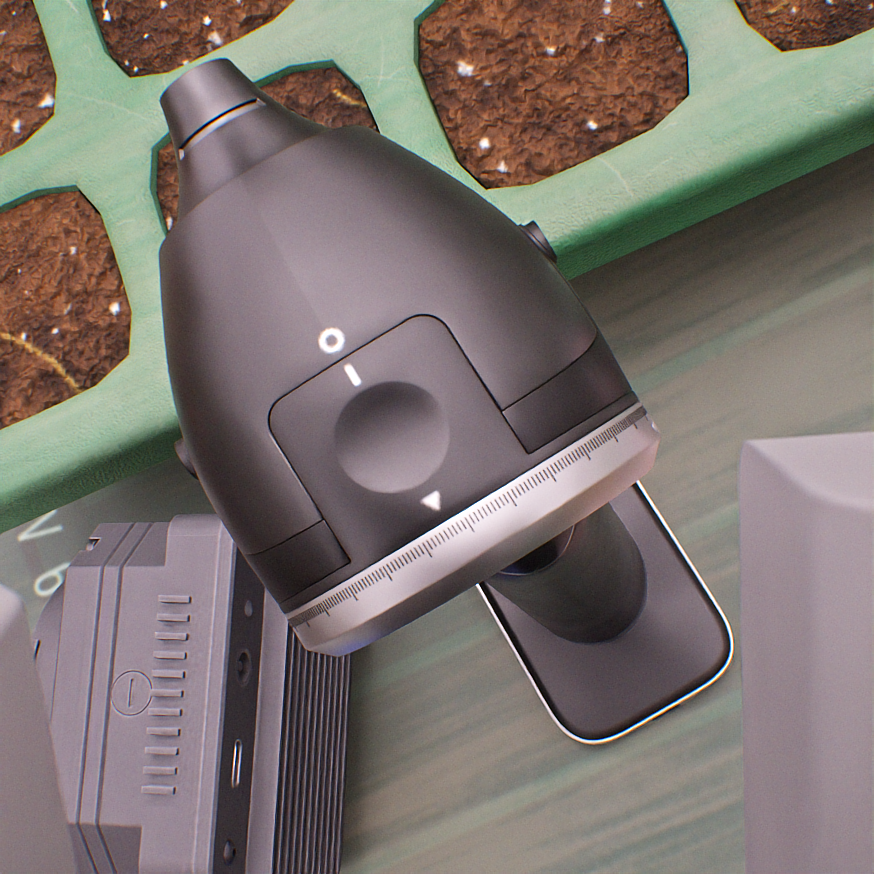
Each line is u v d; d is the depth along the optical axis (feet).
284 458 0.495
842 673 0.266
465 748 1.076
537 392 0.495
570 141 0.959
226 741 0.882
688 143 0.925
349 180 0.511
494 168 0.970
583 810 1.042
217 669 0.886
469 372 0.487
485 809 1.061
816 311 1.084
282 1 1.048
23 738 0.235
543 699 1.046
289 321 0.492
